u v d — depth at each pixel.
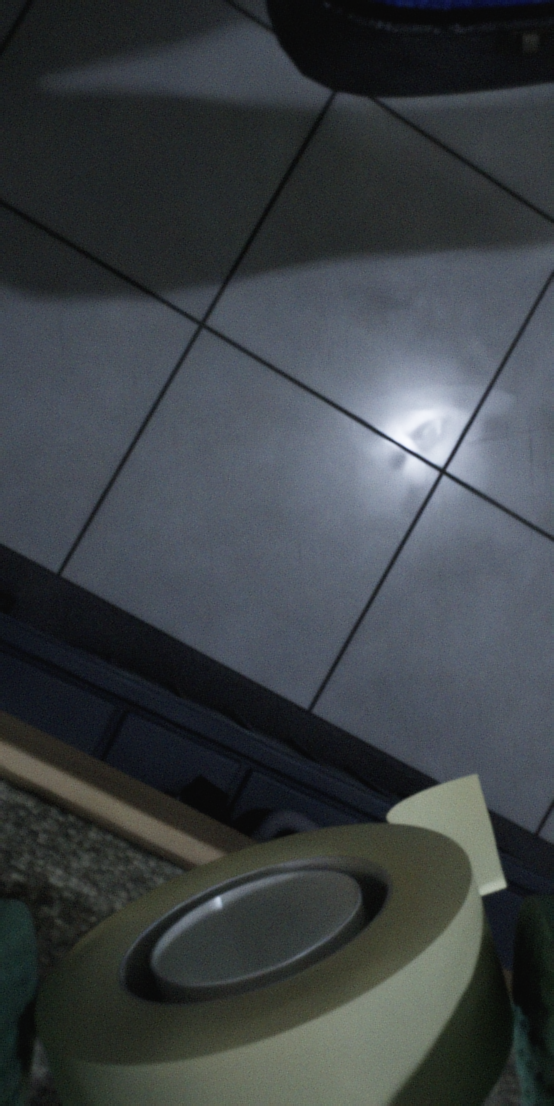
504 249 1.106
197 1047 0.098
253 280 1.061
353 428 1.088
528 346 1.117
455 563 1.116
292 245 1.066
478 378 1.109
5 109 1.010
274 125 1.057
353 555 1.096
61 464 1.038
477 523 1.118
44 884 0.270
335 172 1.070
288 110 1.058
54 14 1.013
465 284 1.101
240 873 0.141
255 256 1.060
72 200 1.026
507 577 1.127
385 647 1.107
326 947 0.113
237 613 1.077
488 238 1.103
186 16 1.035
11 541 1.033
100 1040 0.105
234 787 0.717
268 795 0.715
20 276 1.021
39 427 1.032
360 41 0.533
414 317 1.093
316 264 1.072
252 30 1.048
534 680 1.139
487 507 1.119
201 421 1.060
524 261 1.111
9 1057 0.113
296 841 0.147
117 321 1.040
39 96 1.015
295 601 1.087
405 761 1.118
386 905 0.117
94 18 1.020
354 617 1.099
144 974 0.128
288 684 1.091
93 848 0.272
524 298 1.113
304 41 0.557
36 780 0.273
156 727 0.699
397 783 1.113
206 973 0.132
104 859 0.273
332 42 0.542
